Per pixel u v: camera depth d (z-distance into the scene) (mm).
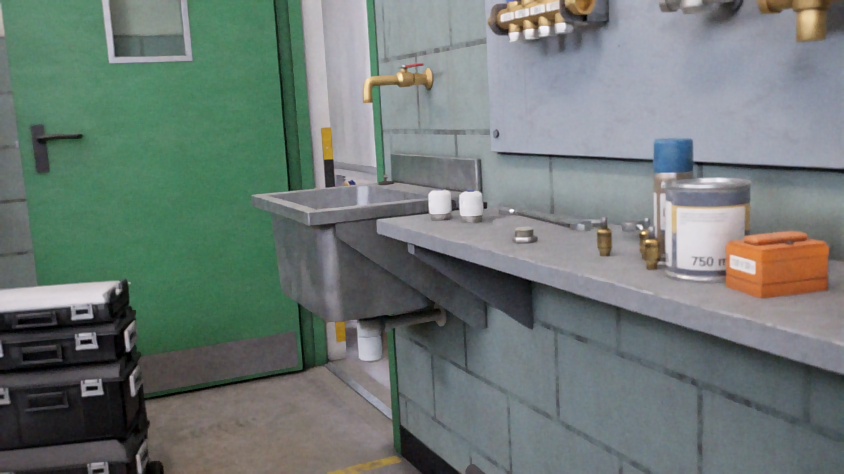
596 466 1576
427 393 2278
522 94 1623
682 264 969
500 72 1689
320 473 2408
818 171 1049
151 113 2998
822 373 1080
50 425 1985
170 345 3131
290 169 3294
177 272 3107
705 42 1172
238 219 3177
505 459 1908
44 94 2846
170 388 3150
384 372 3304
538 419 1752
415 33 2078
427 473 2335
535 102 1585
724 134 1159
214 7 3042
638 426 1445
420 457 2368
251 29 3107
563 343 1630
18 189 3027
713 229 943
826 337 722
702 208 943
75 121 2897
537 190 1651
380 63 2307
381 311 1829
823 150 1016
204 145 3090
